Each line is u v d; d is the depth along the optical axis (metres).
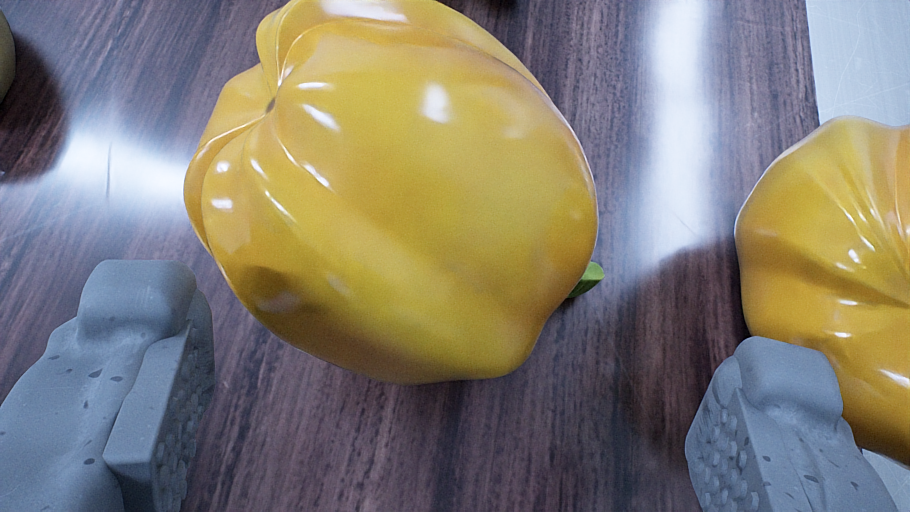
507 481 0.172
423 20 0.136
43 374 0.081
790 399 0.095
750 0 0.262
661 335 0.195
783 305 0.140
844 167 0.132
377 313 0.112
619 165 0.220
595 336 0.192
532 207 0.119
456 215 0.111
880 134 0.145
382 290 0.109
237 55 0.223
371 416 0.175
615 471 0.176
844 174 0.131
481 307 0.121
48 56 0.214
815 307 0.132
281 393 0.175
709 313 0.200
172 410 0.080
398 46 0.115
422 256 0.112
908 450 0.128
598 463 0.176
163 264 0.095
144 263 0.094
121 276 0.090
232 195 0.112
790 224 0.135
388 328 0.115
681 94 0.237
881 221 0.121
